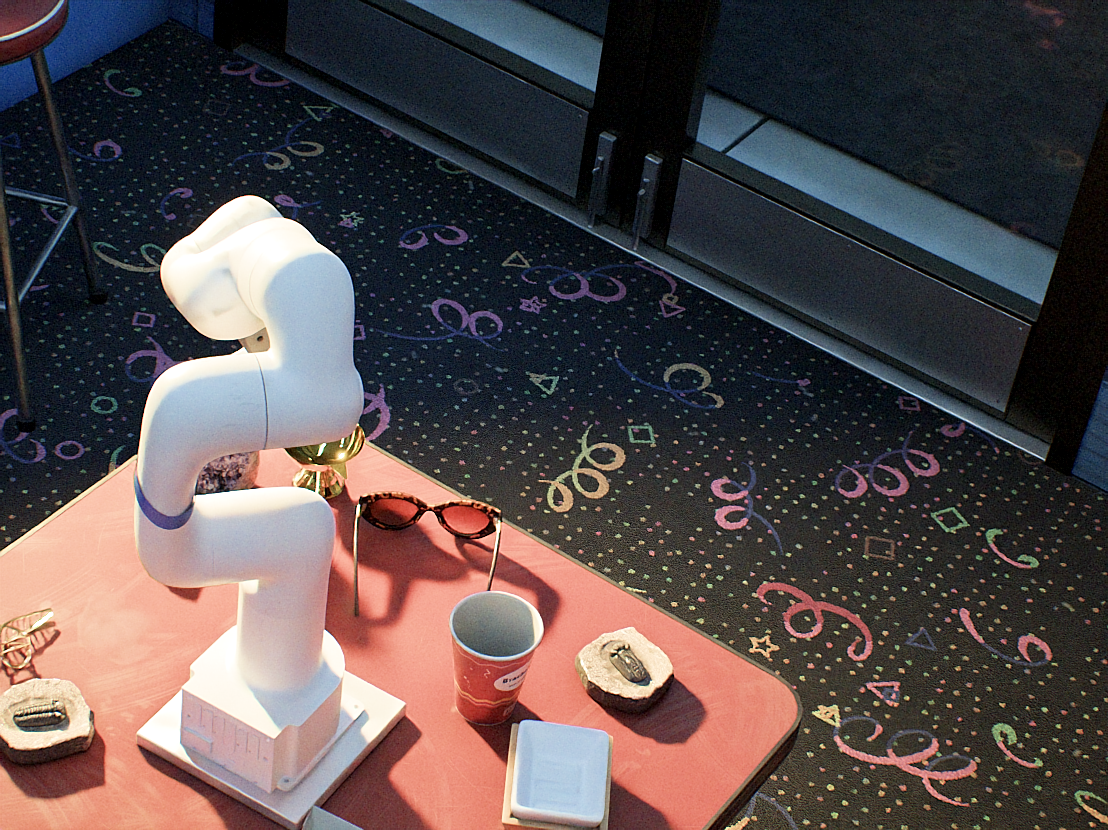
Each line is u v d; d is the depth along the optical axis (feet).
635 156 13.763
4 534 11.664
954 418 13.186
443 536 8.458
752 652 11.643
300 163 14.288
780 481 12.620
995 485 12.798
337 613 8.114
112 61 14.866
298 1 14.715
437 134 14.585
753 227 13.504
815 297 13.488
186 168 14.113
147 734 7.552
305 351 6.483
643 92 13.532
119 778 7.473
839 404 13.162
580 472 12.489
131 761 7.529
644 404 12.968
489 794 7.593
